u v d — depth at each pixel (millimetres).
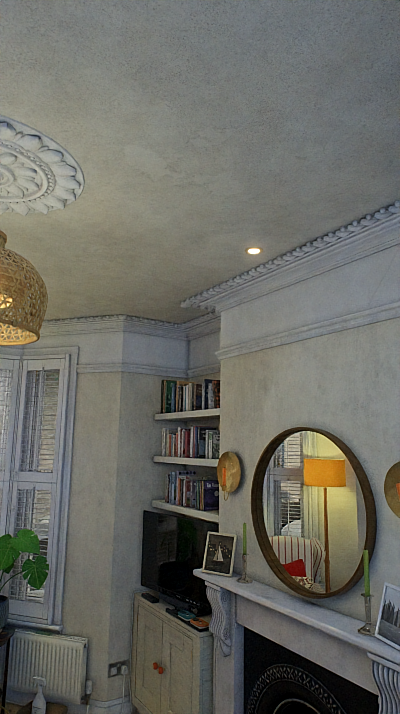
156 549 3440
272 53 1179
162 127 1461
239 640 2597
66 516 3630
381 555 1990
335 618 2050
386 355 2076
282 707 2359
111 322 3738
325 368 2361
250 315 2913
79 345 3881
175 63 1215
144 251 2404
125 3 1051
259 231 2159
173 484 3530
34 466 3746
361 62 1202
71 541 3606
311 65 1214
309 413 2417
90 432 3713
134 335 3823
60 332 3934
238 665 2572
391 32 1114
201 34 1127
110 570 3469
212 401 3278
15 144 1537
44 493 3699
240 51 1174
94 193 1854
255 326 2861
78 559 3563
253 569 2639
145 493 3689
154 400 3841
